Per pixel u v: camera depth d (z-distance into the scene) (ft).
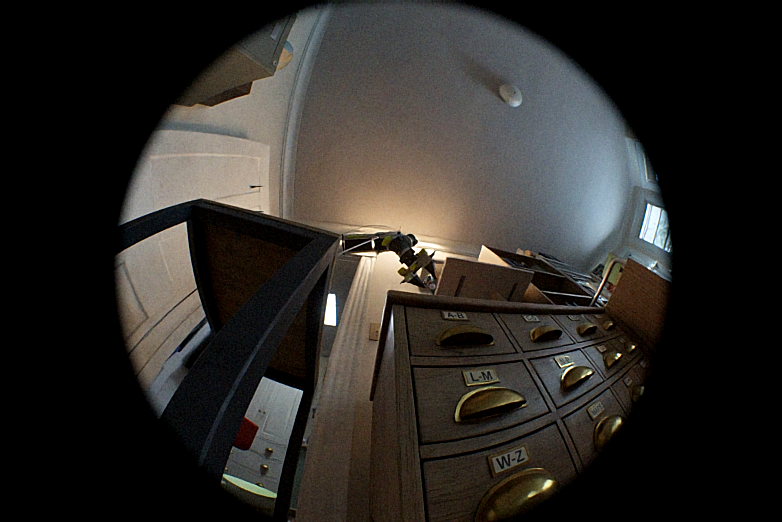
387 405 0.681
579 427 0.334
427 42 3.360
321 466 0.942
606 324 0.995
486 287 2.826
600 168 5.059
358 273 4.204
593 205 6.103
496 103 4.529
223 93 1.292
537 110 4.383
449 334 0.785
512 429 0.416
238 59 0.669
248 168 3.096
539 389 0.562
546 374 0.633
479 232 6.999
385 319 1.099
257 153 3.193
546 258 5.496
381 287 3.939
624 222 6.230
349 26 2.816
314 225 6.660
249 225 0.673
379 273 4.503
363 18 2.608
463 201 6.434
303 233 0.732
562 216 6.541
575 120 4.165
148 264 1.081
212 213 0.624
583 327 0.924
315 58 3.541
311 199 6.260
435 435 0.422
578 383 0.539
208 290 0.888
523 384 0.596
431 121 5.076
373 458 0.877
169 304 1.492
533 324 1.011
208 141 1.679
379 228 6.883
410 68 4.035
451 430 0.437
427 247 6.934
